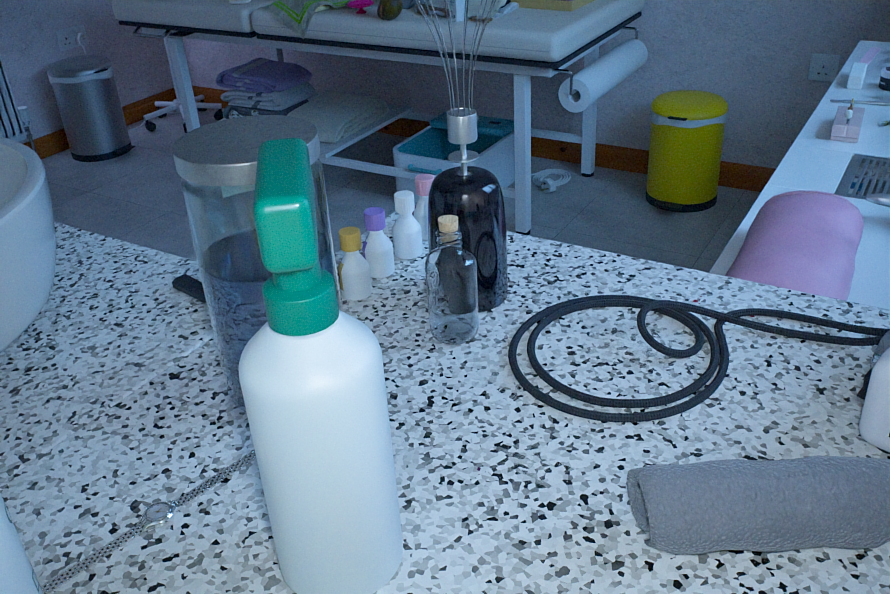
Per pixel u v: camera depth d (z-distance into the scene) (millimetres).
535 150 3388
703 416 573
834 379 601
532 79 3271
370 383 400
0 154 756
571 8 2570
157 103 4078
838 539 453
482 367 637
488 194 661
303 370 384
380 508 435
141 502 531
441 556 479
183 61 3276
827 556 464
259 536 500
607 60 2646
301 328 385
